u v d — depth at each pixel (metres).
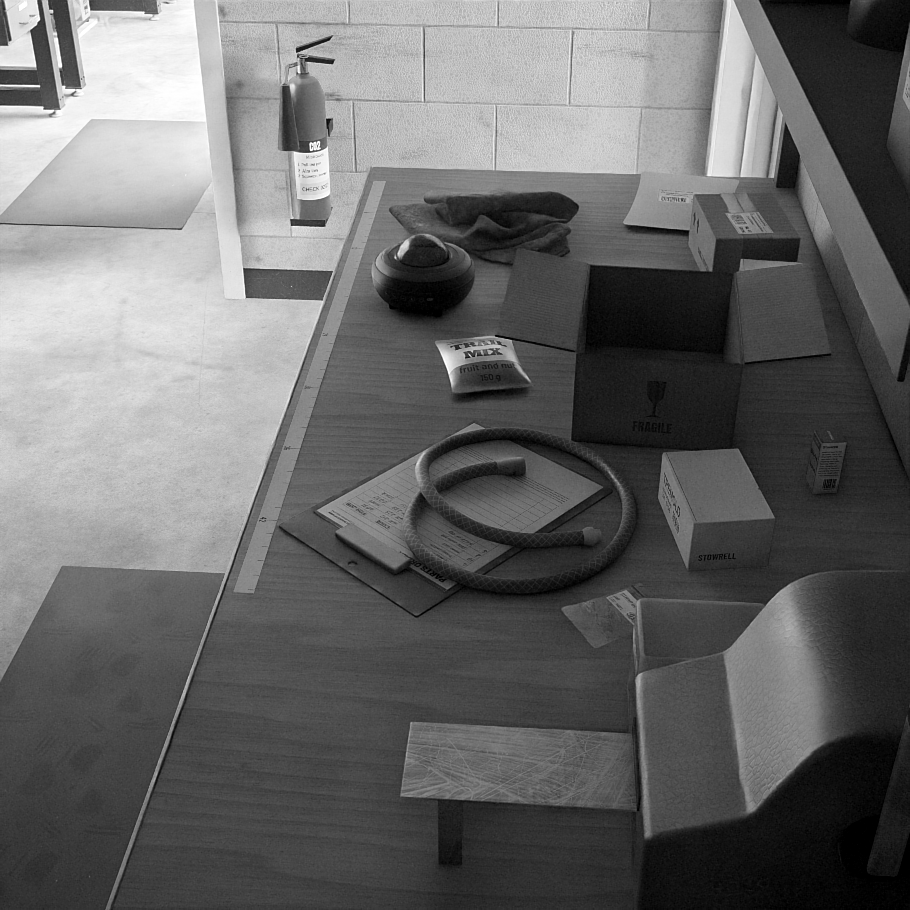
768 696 1.000
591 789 1.042
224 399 3.449
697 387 1.562
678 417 1.589
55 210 4.530
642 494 1.533
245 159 3.718
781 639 1.020
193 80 5.806
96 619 2.688
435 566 1.390
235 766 1.171
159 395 3.466
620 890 1.058
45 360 3.628
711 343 1.810
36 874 2.144
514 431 1.616
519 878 1.068
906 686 0.929
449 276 1.877
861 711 0.913
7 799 2.280
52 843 2.198
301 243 3.849
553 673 1.274
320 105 3.510
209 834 1.106
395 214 2.213
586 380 1.579
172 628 2.664
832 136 0.875
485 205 2.126
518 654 1.297
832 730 0.911
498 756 1.072
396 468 1.572
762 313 1.631
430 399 1.719
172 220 4.456
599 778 1.052
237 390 3.489
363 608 1.357
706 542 1.391
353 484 1.551
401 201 2.298
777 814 0.940
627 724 1.216
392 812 1.126
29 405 3.422
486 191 2.338
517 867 1.077
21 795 2.288
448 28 3.474
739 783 0.978
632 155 3.628
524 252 1.766
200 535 2.940
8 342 3.718
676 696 1.079
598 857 1.086
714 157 3.529
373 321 1.908
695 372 1.551
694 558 1.401
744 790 0.970
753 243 1.946
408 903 1.047
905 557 1.431
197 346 3.698
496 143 3.638
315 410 1.695
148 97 5.602
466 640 1.315
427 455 1.548
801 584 1.045
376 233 2.179
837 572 1.043
